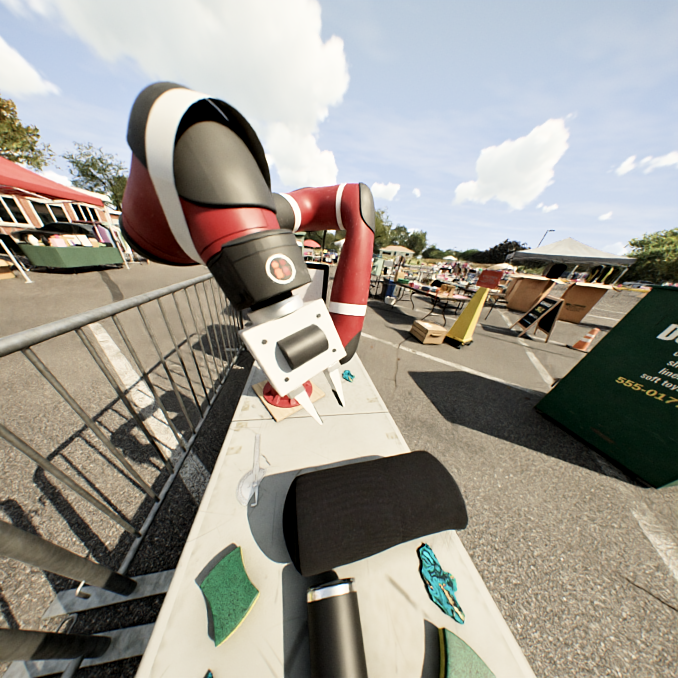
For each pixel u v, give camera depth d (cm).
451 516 36.6
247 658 27.7
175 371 187.1
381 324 371.7
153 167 12.9
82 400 146.0
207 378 182.1
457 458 130.9
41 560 44.5
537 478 123.3
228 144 13.6
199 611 30.8
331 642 25.5
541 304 371.3
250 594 31.2
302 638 29.5
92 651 55.6
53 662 57.5
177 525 87.9
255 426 62.8
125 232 20.1
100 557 77.3
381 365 232.7
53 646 46.3
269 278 14.0
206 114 12.9
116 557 77.7
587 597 79.5
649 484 123.0
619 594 81.1
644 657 68.0
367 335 314.8
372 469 40.4
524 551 90.7
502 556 88.5
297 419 66.9
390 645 29.6
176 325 282.7
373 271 625.9
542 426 165.2
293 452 56.0
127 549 79.9
